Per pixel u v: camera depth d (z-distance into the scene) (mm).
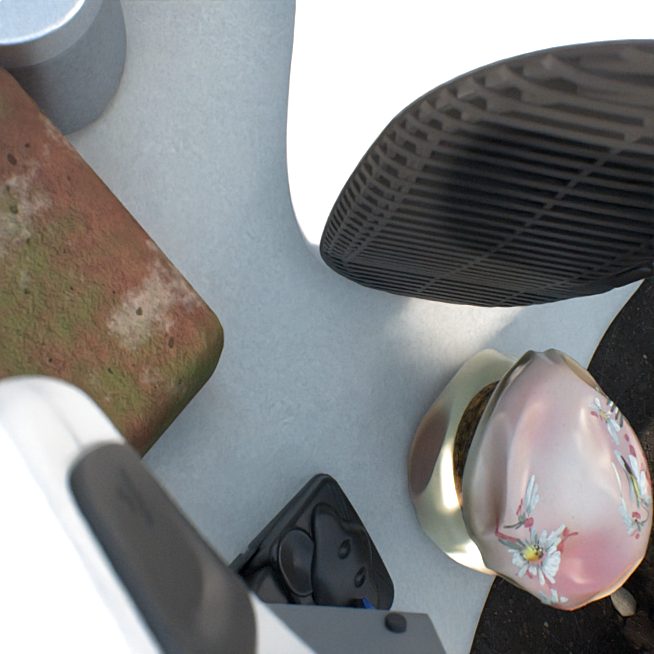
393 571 240
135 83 237
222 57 250
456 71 105
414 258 183
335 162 143
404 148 125
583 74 100
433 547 246
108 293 161
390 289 229
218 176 242
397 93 113
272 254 243
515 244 162
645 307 300
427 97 112
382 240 167
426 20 102
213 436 226
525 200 142
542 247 163
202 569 73
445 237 161
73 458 65
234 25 253
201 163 240
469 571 250
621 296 291
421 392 255
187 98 242
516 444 182
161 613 56
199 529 220
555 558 185
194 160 240
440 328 262
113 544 58
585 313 286
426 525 229
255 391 233
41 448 59
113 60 216
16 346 153
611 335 292
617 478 195
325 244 190
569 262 172
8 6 174
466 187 139
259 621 75
